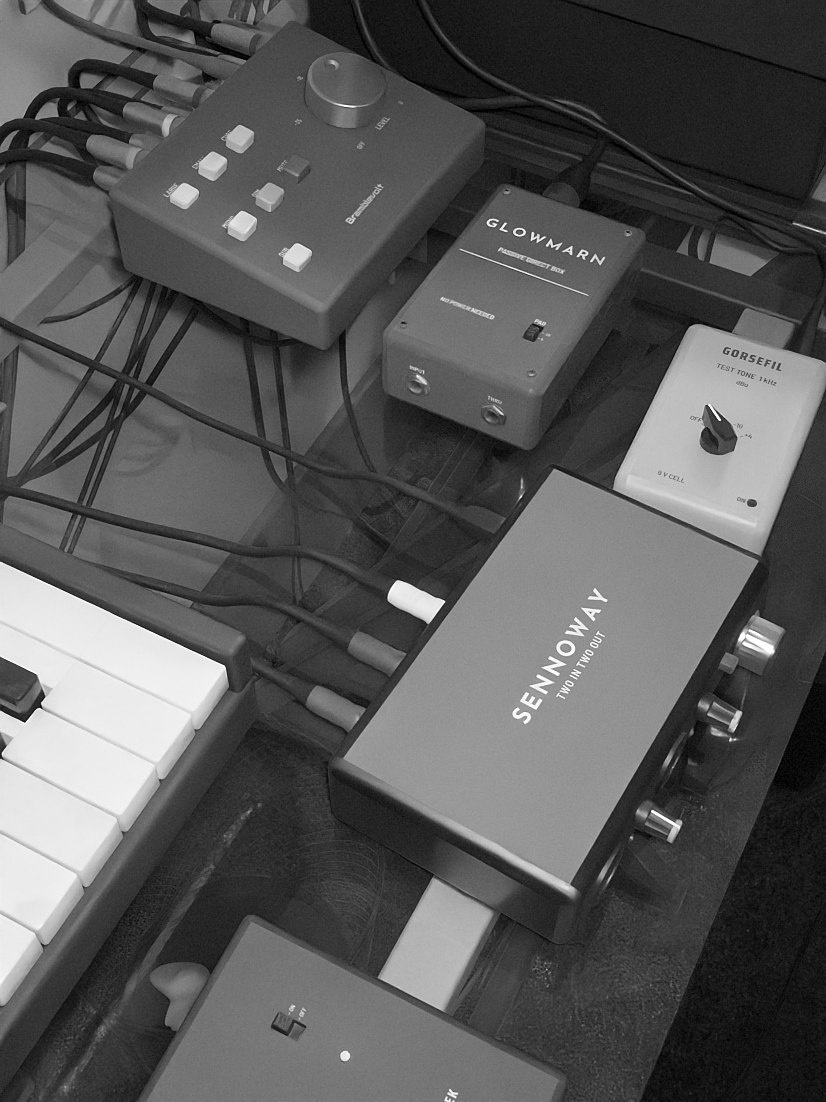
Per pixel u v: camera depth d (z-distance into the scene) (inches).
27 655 20.71
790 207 30.88
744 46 27.08
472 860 19.55
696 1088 47.95
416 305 25.82
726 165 30.23
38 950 18.40
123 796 19.32
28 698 19.95
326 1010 19.17
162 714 20.10
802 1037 48.98
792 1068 48.34
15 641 20.86
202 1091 18.47
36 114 30.95
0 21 30.39
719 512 23.55
